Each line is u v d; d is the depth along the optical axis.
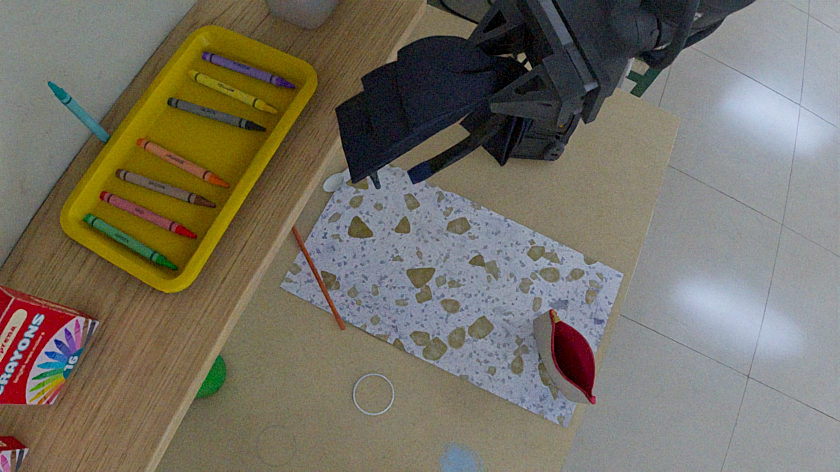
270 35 0.429
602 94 0.299
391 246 0.768
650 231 1.600
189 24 0.430
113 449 0.319
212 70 0.411
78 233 0.347
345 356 0.716
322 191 0.793
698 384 1.451
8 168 0.325
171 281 0.340
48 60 0.319
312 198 0.789
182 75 0.405
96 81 0.372
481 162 0.822
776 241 1.614
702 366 1.469
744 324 1.516
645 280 1.547
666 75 1.804
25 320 0.268
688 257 1.579
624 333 1.491
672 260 1.573
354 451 0.676
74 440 0.318
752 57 1.867
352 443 0.679
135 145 0.385
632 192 0.820
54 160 0.366
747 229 1.622
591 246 0.786
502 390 0.709
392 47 0.430
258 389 0.695
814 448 1.396
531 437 0.692
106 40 0.362
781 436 1.406
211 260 0.364
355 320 0.731
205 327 0.349
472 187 0.808
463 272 0.761
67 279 0.354
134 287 0.355
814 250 1.612
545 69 0.296
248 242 0.370
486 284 0.757
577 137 0.847
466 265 0.765
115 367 0.336
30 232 0.363
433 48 0.311
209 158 0.385
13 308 0.255
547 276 0.765
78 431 0.320
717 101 1.783
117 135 0.373
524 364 0.722
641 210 0.811
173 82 0.400
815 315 1.537
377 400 0.699
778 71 1.856
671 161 1.687
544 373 0.719
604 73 0.286
